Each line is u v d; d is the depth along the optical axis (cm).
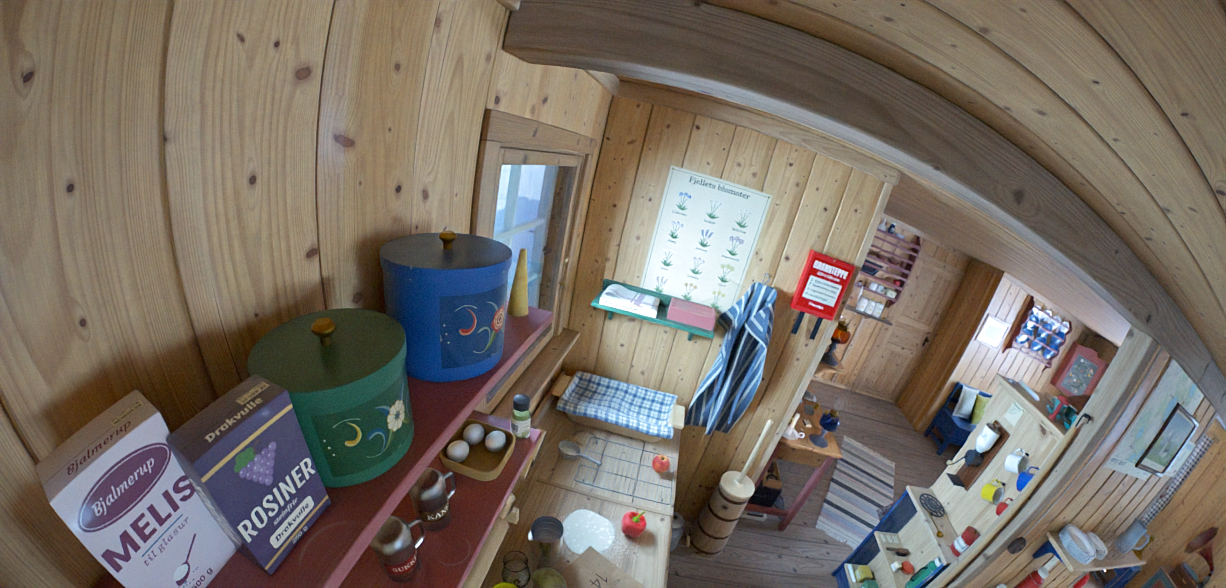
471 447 73.3
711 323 150.5
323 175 29.9
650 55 50.7
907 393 447.9
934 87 45.6
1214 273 24.5
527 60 58.5
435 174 50.0
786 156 130.5
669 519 126.7
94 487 6.2
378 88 31.6
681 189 141.2
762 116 122.7
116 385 11.3
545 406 158.7
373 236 41.4
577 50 50.9
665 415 170.5
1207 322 39.9
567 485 131.4
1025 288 306.6
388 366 27.7
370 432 27.6
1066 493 88.2
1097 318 191.9
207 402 21.2
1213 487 116.9
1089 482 85.2
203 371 20.6
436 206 53.5
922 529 168.2
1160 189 23.9
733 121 124.9
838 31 42.0
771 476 247.3
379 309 47.2
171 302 16.0
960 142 49.9
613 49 50.6
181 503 12.7
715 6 45.6
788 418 186.0
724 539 201.8
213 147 15.6
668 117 128.2
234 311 23.2
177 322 16.9
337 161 30.8
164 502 11.3
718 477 210.6
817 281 148.4
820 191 135.2
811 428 216.5
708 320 150.0
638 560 109.4
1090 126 26.7
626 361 180.7
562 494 124.6
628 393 174.9
